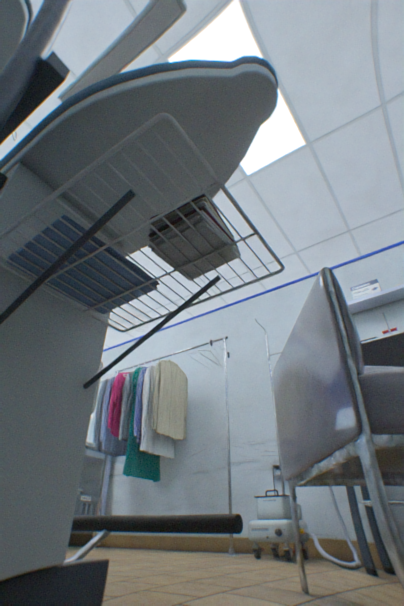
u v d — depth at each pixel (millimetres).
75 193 867
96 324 828
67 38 2272
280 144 2882
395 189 3233
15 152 817
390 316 2691
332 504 2308
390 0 2167
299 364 1033
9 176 771
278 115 2676
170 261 638
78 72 2430
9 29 763
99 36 2255
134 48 1440
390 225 3617
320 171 3097
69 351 740
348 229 3675
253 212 3501
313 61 2354
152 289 719
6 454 564
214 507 2781
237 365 3315
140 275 686
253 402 3033
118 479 3497
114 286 712
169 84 651
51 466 623
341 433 734
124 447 3309
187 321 4019
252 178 3170
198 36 2239
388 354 2323
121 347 4517
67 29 2237
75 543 3407
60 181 837
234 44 2273
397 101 2570
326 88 2498
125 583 1096
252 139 743
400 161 2983
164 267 4234
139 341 702
